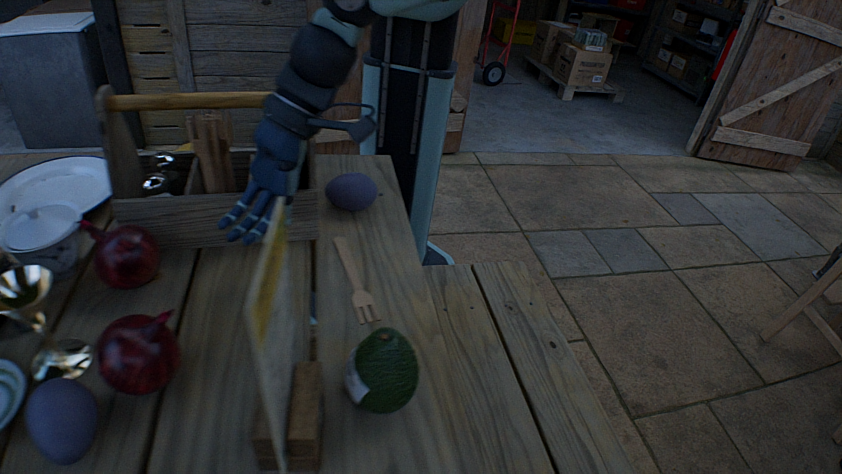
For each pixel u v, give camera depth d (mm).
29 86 1844
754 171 2813
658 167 2646
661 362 1416
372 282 550
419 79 947
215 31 1879
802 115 2591
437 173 1121
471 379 794
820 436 1195
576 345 1446
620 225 2064
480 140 2646
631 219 2119
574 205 2163
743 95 2540
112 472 330
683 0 4015
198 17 1829
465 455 386
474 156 2471
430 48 913
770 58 2389
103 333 364
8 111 2348
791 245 2107
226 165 537
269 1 1851
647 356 1434
